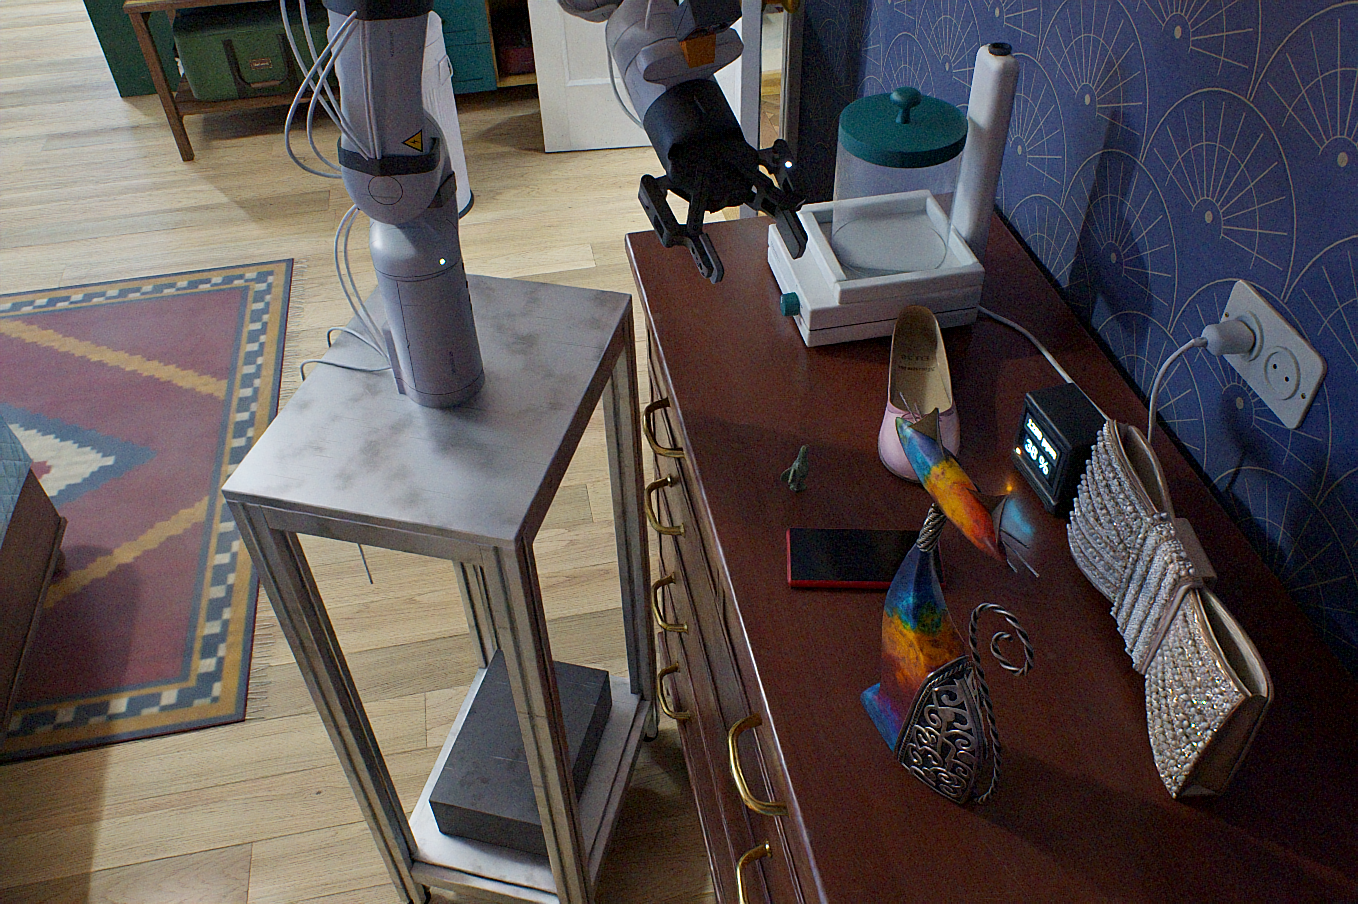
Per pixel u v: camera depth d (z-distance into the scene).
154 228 3.416
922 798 0.887
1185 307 1.163
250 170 3.669
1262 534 1.094
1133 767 0.903
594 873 1.731
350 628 2.268
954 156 1.208
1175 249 1.165
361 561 2.401
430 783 1.852
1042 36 1.373
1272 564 1.085
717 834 1.692
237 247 3.327
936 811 0.879
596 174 3.596
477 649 1.984
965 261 1.309
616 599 2.308
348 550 2.426
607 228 3.357
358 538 1.171
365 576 2.370
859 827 0.871
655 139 0.948
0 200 3.563
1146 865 0.843
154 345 2.973
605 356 1.331
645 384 2.814
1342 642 1.004
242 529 1.209
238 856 1.914
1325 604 1.019
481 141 3.777
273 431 1.233
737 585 1.052
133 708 2.133
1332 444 0.978
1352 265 0.923
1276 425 1.048
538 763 1.402
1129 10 1.182
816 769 0.908
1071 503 1.097
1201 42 1.072
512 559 1.128
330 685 1.395
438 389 1.237
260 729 2.098
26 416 2.772
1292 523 1.047
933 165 1.198
